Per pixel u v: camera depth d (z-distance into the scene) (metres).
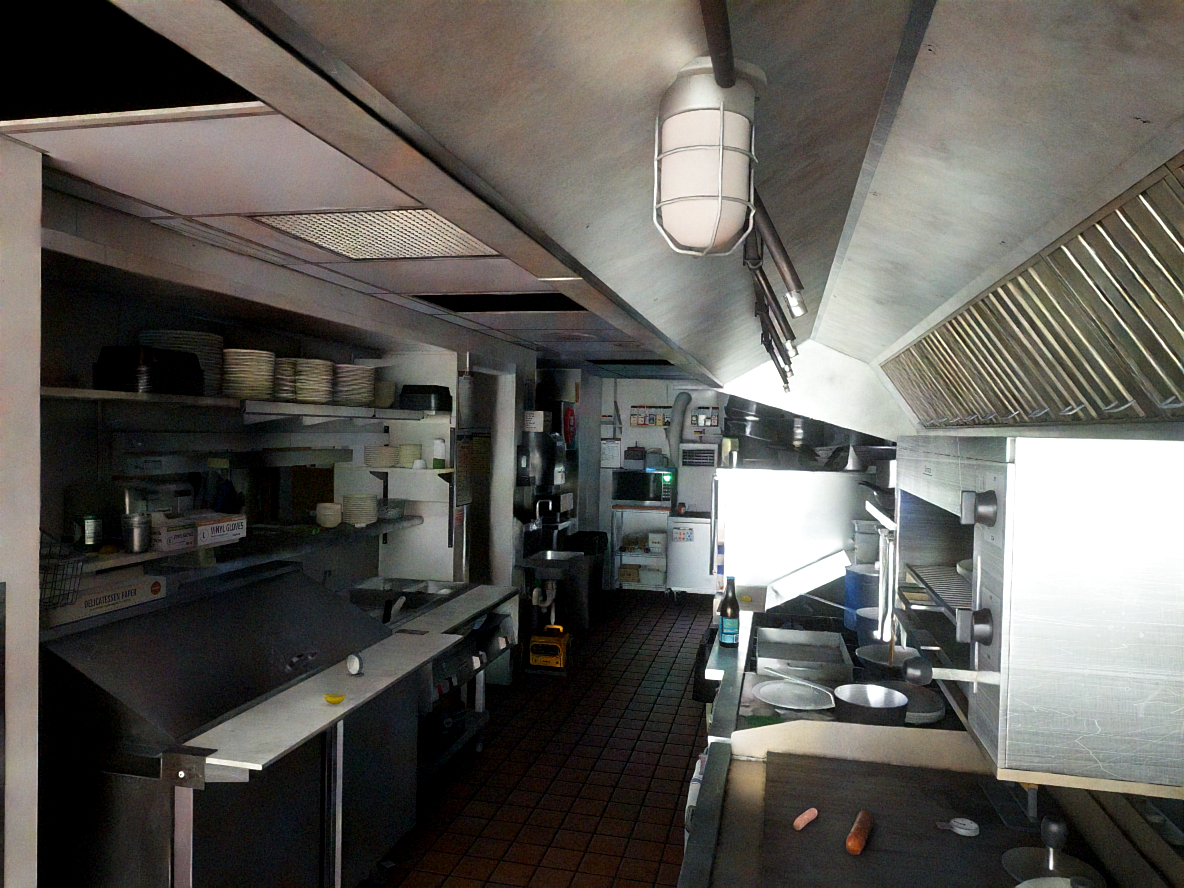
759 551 4.307
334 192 1.903
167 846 1.901
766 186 1.325
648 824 3.508
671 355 2.510
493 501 5.355
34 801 1.693
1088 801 1.569
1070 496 0.890
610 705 5.008
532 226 0.998
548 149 0.838
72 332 2.528
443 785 3.843
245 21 0.472
